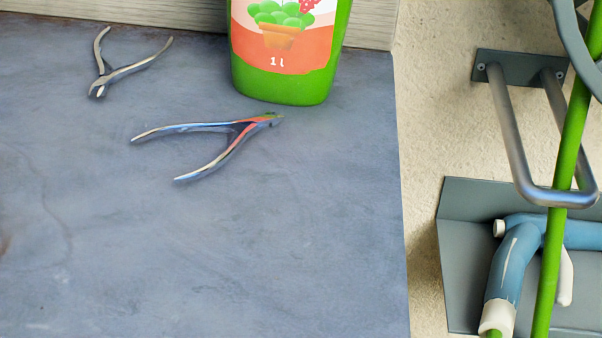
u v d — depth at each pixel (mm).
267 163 606
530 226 905
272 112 645
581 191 678
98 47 704
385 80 717
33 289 487
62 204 550
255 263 520
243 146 621
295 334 476
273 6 620
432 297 1033
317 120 658
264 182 588
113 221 541
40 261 506
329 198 579
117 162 592
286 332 477
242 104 667
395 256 537
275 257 526
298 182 591
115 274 502
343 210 570
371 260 532
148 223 542
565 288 845
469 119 891
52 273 498
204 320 479
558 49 841
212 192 574
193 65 710
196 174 577
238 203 566
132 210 551
